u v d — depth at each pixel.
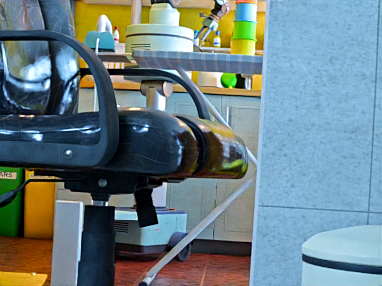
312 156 1.303
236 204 4.652
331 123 1.301
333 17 1.300
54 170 1.685
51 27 2.004
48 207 4.992
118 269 3.751
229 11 4.888
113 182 1.752
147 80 4.336
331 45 1.300
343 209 1.300
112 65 4.817
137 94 4.693
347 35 1.298
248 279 3.663
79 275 1.797
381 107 1.294
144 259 4.229
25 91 1.878
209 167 1.621
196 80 5.266
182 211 4.319
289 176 1.306
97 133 1.544
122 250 4.114
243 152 1.808
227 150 1.700
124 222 4.100
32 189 4.996
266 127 1.309
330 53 1.300
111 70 2.088
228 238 4.656
